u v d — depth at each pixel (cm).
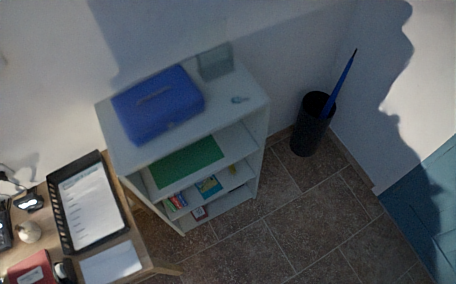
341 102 165.8
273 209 172.1
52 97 78.5
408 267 148.2
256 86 89.4
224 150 113.7
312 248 159.1
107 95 91.0
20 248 90.0
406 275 145.9
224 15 89.1
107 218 95.3
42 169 100.6
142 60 87.3
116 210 96.7
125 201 99.2
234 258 158.5
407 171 135.2
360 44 127.8
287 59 128.0
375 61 124.0
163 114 75.7
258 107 85.5
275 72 131.9
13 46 58.8
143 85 80.9
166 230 167.8
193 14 82.7
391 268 149.1
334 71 157.9
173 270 129.5
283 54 123.3
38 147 90.7
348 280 148.2
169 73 82.7
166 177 108.8
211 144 115.2
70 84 78.9
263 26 102.4
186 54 95.2
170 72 82.9
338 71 154.5
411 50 101.3
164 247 162.7
